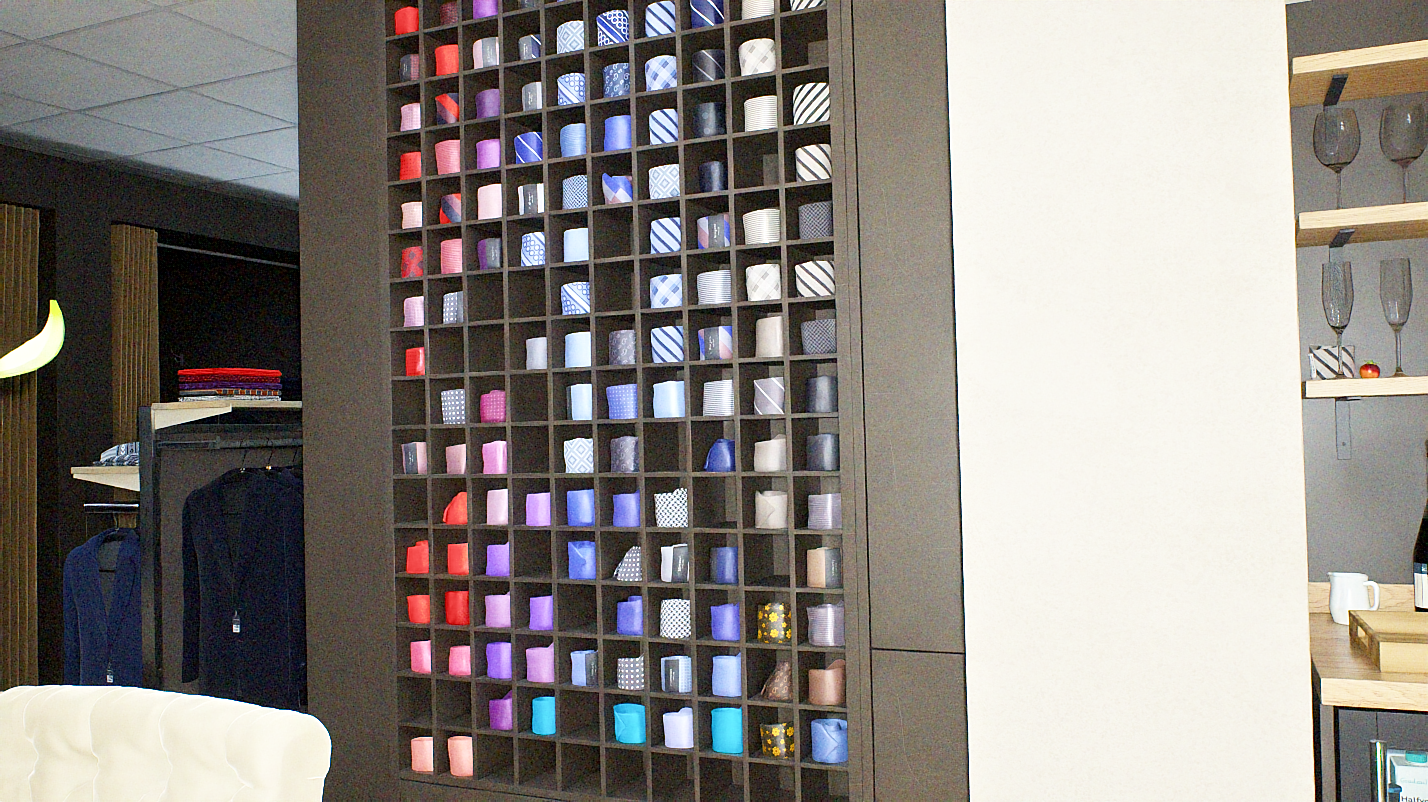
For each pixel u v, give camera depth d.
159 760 1.347
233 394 3.686
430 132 2.582
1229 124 1.483
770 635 2.231
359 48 2.714
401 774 2.577
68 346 4.856
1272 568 1.456
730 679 2.266
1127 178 1.534
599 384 2.393
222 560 3.656
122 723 1.340
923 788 2.090
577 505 2.406
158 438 3.708
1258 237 1.468
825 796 2.320
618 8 2.456
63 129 4.716
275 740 1.257
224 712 1.307
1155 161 1.520
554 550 2.418
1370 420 2.181
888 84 2.132
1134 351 1.528
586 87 2.399
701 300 2.299
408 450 2.585
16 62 3.871
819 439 2.192
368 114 2.700
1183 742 1.497
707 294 2.290
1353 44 2.199
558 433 2.441
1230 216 1.481
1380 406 2.174
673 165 2.338
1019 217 1.592
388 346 2.604
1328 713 1.695
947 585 2.076
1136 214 1.529
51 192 4.805
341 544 2.718
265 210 5.913
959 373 1.624
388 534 2.598
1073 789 1.553
